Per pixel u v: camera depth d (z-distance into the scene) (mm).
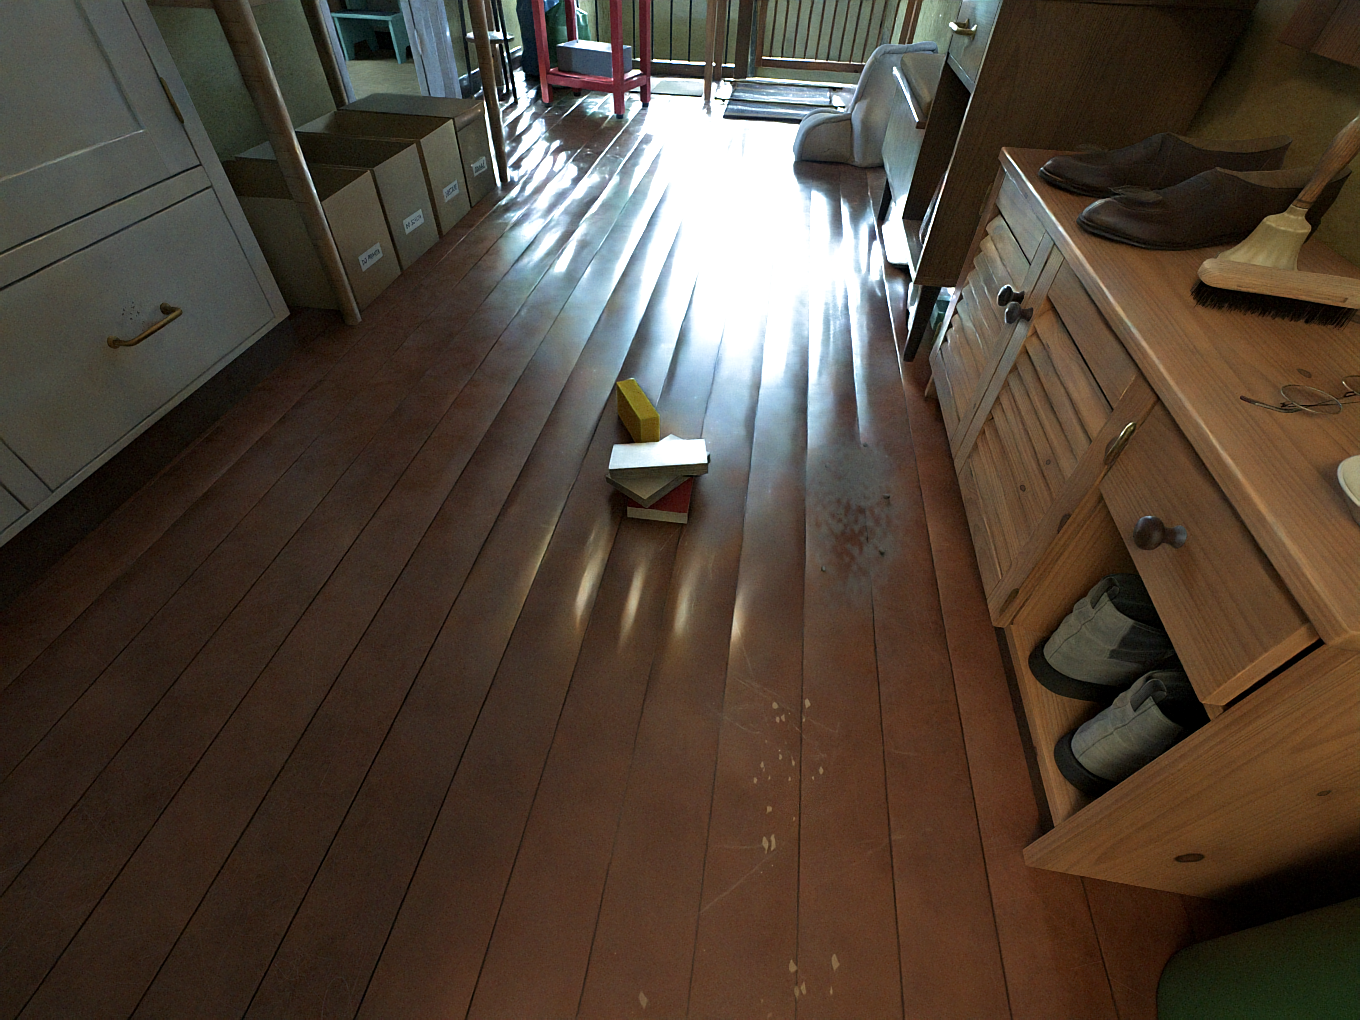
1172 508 534
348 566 1011
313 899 682
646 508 1085
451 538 1059
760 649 919
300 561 1016
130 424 1080
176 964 638
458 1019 613
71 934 654
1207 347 589
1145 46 1006
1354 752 454
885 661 910
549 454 1220
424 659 894
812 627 949
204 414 1238
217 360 1237
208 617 935
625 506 1129
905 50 2364
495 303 1649
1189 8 967
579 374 1421
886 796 778
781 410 1341
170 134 1081
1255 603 438
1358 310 650
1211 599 478
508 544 1052
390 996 624
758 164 2533
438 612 952
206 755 790
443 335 1527
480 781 775
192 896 681
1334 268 724
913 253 1412
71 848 711
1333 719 430
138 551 1022
